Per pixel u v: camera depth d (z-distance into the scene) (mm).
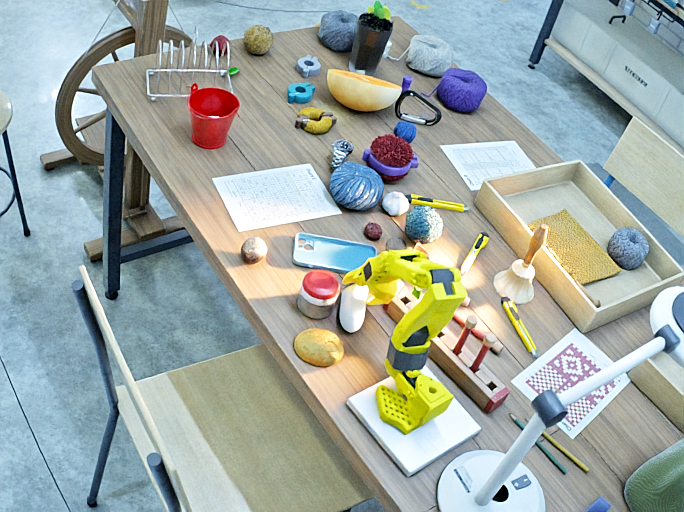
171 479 1045
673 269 1563
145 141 1541
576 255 1561
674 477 1093
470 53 3685
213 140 1551
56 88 2798
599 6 3592
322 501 1396
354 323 1297
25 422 1826
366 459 1148
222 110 1590
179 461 1384
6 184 2388
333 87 1722
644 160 1930
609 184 2031
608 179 2026
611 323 1478
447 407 1180
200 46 1833
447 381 1289
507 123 1895
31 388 1901
